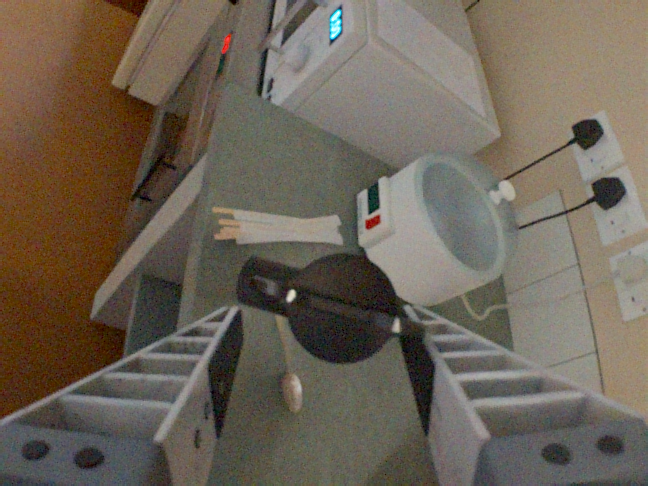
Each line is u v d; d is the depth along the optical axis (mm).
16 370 1036
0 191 1171
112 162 1433
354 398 547
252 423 458
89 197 1342
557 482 56
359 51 693
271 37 826
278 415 479
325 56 705
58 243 1232
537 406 79
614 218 694
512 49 1014
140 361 100
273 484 443
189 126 978
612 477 56
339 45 684
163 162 925
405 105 783
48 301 1157
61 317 1163
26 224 1191
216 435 102
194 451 84
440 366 95
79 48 1503
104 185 1387
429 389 99
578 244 753
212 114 857
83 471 59
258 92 898
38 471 57
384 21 734
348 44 682
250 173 586
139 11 1739
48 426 76
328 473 485
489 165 976
